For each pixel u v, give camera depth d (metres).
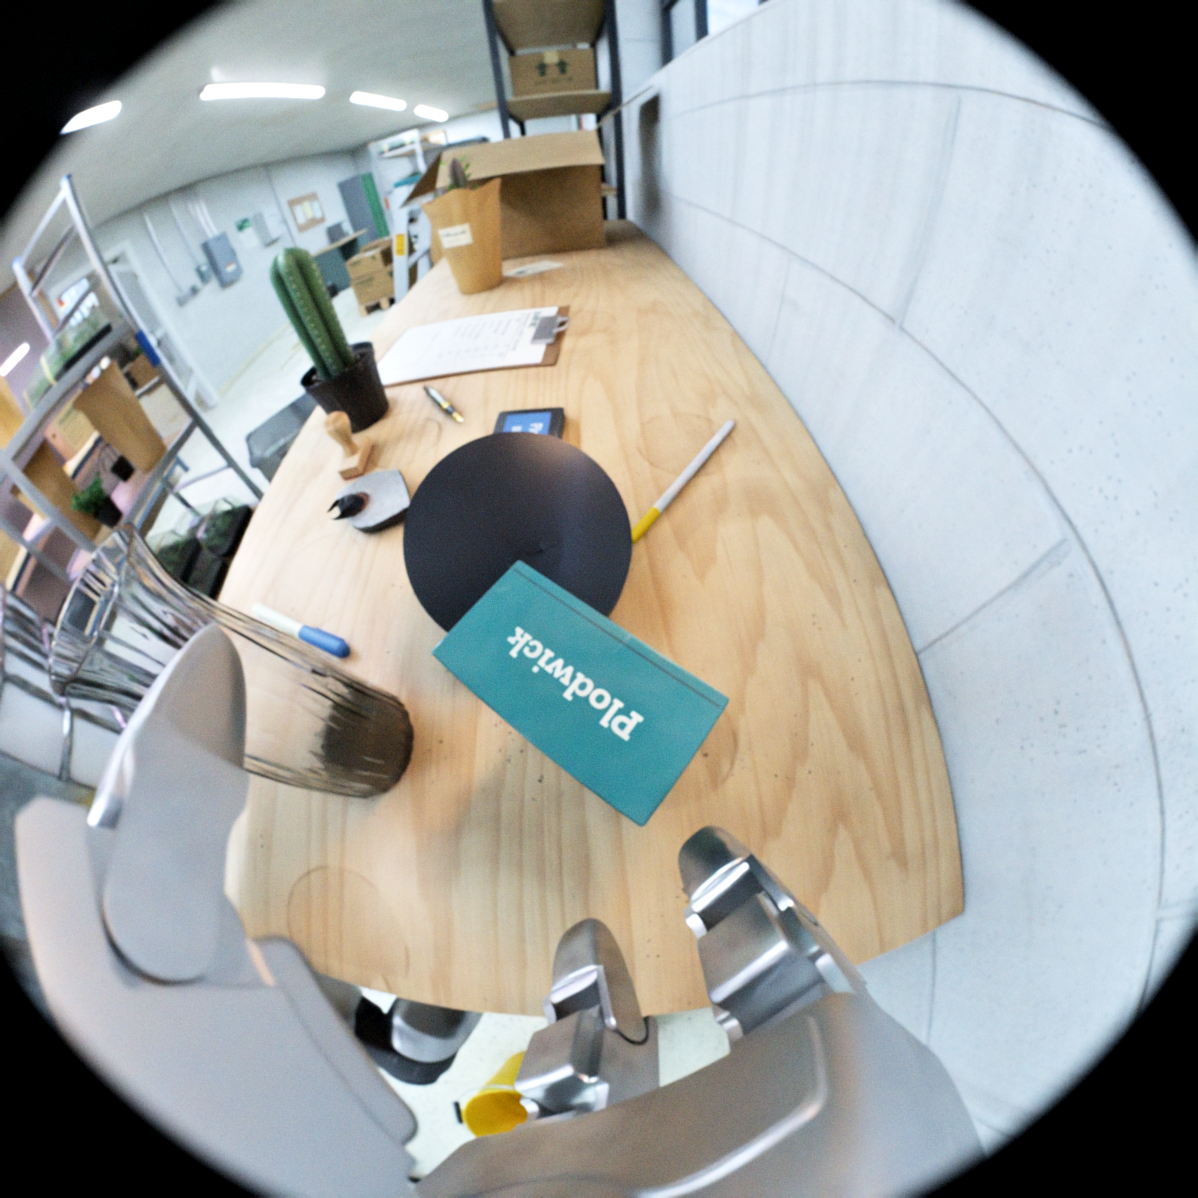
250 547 0.342
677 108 0.404
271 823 0.202
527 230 0.737
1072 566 0.106
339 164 3.392
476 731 0.238
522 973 0.159
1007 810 0.134
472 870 0.193
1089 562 0.094
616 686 0.113
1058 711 0.111
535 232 0.744
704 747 0.225
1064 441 0.099
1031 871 0.098
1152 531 0.053
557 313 0.547
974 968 0.104
